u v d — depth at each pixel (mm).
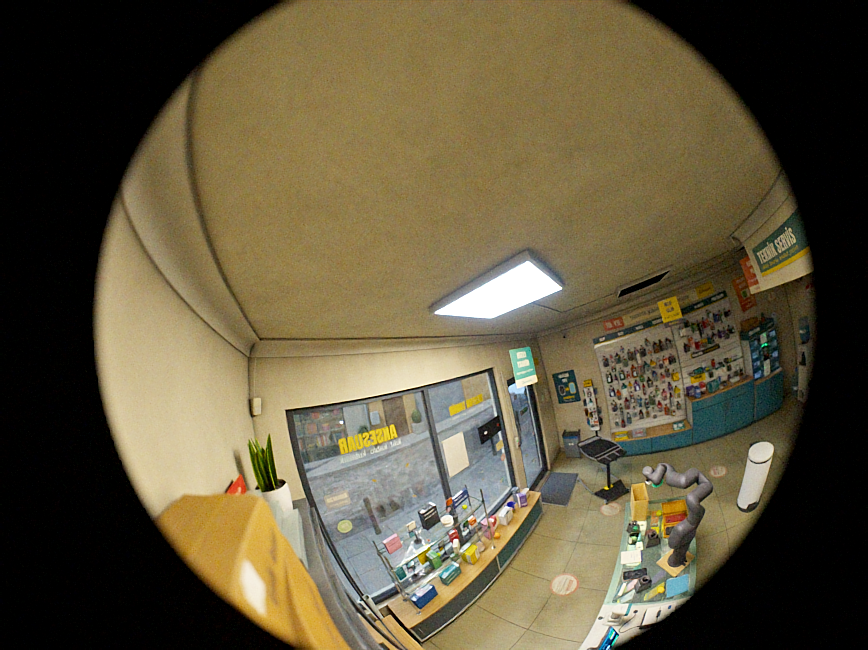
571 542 1148
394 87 139
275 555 90
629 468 1896
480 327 1904
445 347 2030
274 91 76
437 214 403
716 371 1410
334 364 1199
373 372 1393
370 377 1362
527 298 1102
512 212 436
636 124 168
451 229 464
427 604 546
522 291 955
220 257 264
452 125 212
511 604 586
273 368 892
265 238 296
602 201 405
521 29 66
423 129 211
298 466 809
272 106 93
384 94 145
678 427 1646
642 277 1289
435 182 317
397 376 1529
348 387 1217
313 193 257
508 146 257
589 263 832
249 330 649
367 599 387
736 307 1164
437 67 122
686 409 1740
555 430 3448
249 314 555
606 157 264
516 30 69
